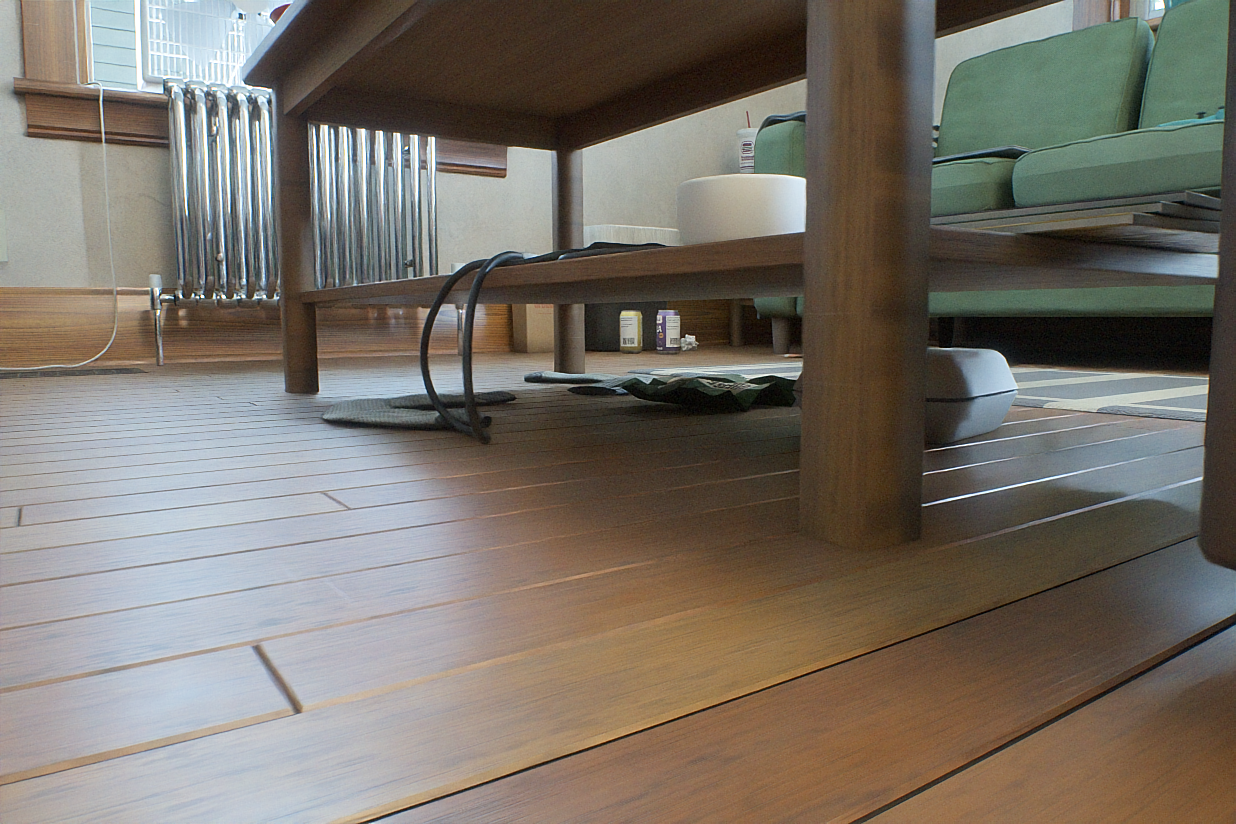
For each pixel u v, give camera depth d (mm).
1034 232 415
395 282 858
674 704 220
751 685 232
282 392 1195
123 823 166
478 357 2257
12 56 1870
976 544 372
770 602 299
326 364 1956
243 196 1967
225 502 470
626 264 523
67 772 185
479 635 269
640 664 246
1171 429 748
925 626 275
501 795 178
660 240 2584
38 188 1924
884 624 276
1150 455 605
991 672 237
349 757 193
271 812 171
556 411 924
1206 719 206
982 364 686
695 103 1122
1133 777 181
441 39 986
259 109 1972
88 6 1990
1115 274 491
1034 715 211
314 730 206
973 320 2773
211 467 582
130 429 791
